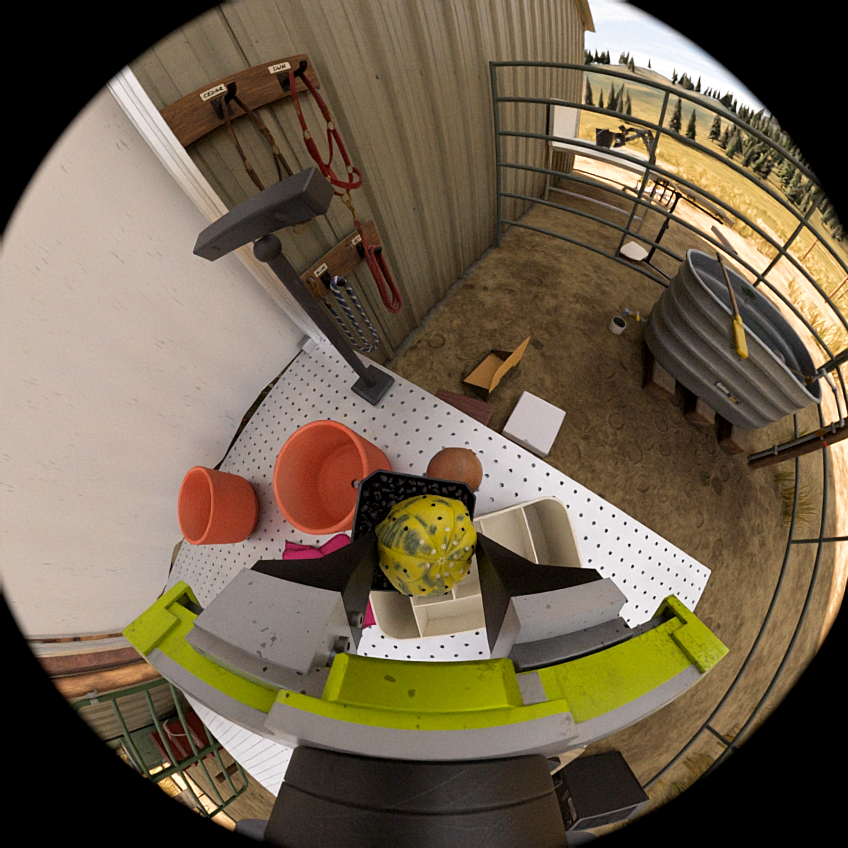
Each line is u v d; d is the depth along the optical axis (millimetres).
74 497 131
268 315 392
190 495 313
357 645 63
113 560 206
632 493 970
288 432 425
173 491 343
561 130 1414
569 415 1202
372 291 1114
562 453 1139
